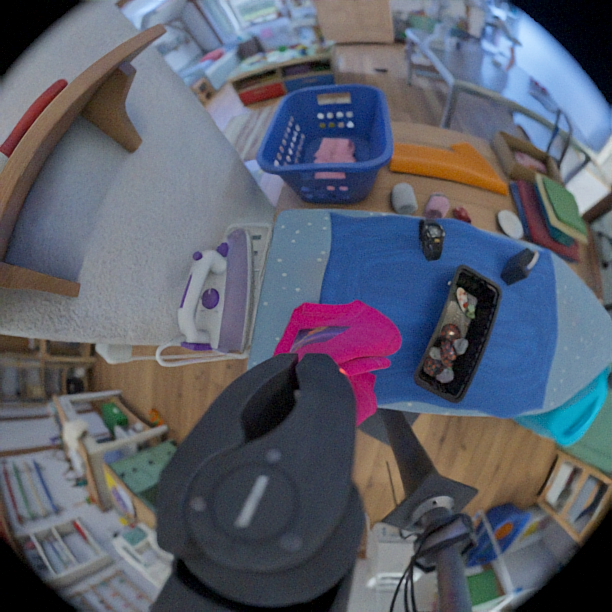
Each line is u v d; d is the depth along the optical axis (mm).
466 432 888
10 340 926
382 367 213
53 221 134
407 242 345
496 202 411
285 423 70
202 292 384
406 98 1350
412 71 1158
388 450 1022
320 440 61
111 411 1427
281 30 1804
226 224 506
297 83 1604
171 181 312
